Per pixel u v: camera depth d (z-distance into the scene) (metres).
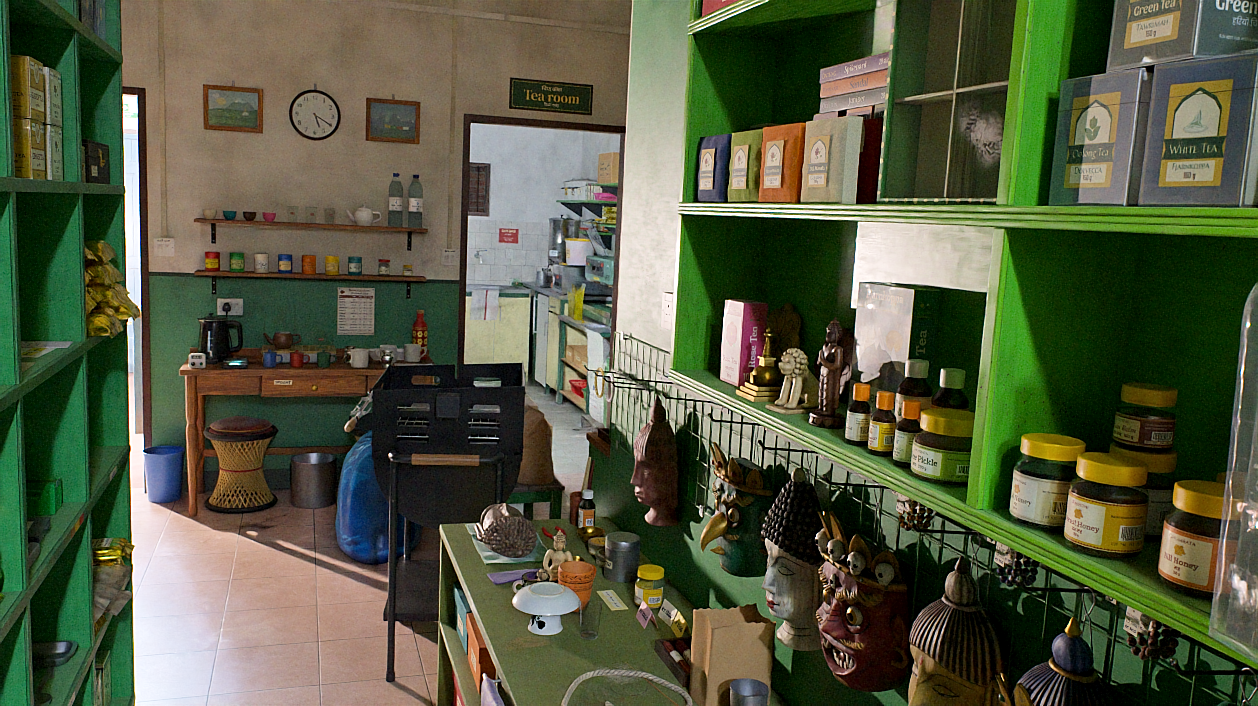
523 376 3.481
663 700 1.829
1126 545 0.905
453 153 5.468
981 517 1.042
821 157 1.408
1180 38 0.845
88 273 1.908
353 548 4.370
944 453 1.138
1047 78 1.001
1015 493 1.005
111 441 2.248
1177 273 1.020
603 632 2.113
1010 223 1.001
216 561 4.322
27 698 1.445
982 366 1.045
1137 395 0.964
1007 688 1.166
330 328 5.417
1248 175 0.784
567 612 2.056
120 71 2.144
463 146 5.485
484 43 5.444
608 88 5.693
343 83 5.251
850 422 1.332
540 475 4.297
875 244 1.558
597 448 3.223
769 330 1.643
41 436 1.801
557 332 8.269
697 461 2.270
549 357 8.532
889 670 1.447
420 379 5.156
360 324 5.457
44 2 1.500
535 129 9.391
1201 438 0.992
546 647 2.026
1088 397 1.078
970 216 1.063
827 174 1.397
